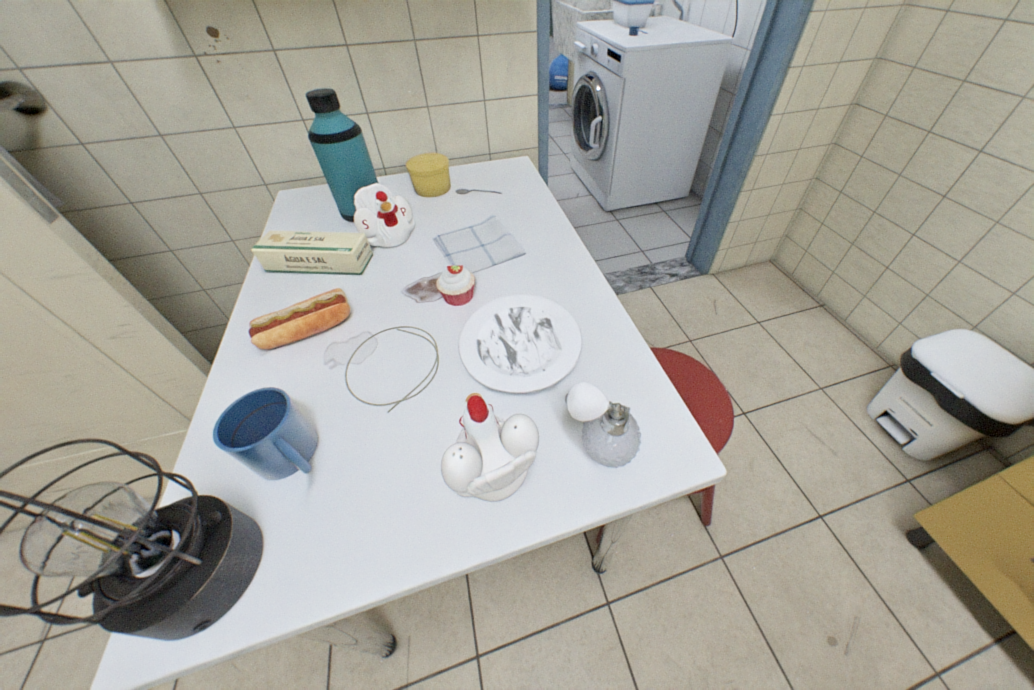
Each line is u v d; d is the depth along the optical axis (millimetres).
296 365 612
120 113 837
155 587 335
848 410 1341
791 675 873
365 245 773
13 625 945
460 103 1025
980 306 1200
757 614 950
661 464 496
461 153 1115
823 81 1318
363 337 652
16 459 914
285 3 799
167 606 341
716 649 905
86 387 830
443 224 894
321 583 409
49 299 686
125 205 954
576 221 2196
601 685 864
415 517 454
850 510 1115
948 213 1229
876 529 1080
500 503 464
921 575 1004
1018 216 1081
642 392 572
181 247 1058
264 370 605
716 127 2126
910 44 1234
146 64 798
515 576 1009
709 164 2239
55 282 669
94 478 1029
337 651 907
